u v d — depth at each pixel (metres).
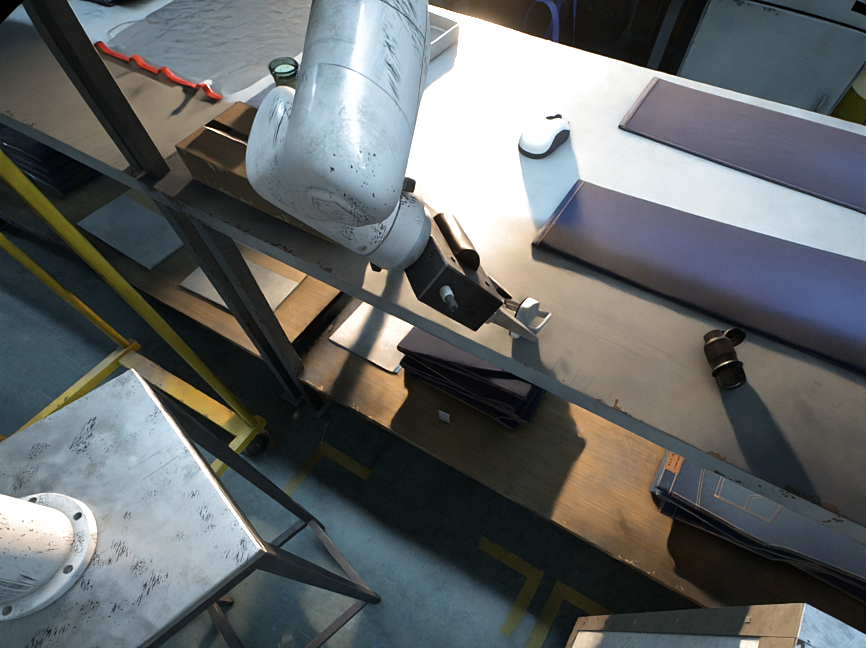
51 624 0.384
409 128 0.254
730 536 0.957
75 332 1.567
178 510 0.429
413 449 1.363
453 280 0.370
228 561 0.407
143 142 0.651
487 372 1.046
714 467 0.495
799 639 0.356
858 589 0.960
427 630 1.136
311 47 0.230
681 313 0.571
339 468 1.336
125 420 0.473
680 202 0.667
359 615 1.152
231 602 1.153
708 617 0.491
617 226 0.637
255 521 1.263
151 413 0.477
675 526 1.031
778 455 0.482
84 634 0.381
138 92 0.795
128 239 1.446
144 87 0.802
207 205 0.666
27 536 0.364
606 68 0.832
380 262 0.374
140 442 0.462
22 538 0.359
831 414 0.504
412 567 1.206
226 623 1.026
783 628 0.375
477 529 1.253
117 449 0.458
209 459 1.349
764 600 0.958
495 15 2.588
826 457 0.480
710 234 0.629
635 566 0.991
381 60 0.229
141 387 0.492
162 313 1.607
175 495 0.436
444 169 0.704
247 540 0.416
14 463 0.451
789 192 0.674
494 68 0.835
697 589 0.968
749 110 0.760
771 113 0.756
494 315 0.430
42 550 0.376
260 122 0.286
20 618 0.387
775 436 0.492
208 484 0.441
